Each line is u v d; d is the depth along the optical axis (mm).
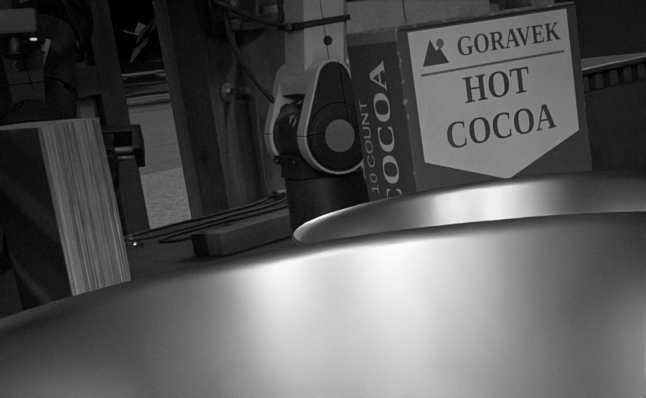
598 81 1335
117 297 404
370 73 923
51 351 388
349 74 1141
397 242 431
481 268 428
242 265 424
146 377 412
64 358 391
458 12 4744
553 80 963
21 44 957
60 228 889
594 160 1333
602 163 1342
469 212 778
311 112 1132
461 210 777
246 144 4530
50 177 881
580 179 759
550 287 423
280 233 1480
